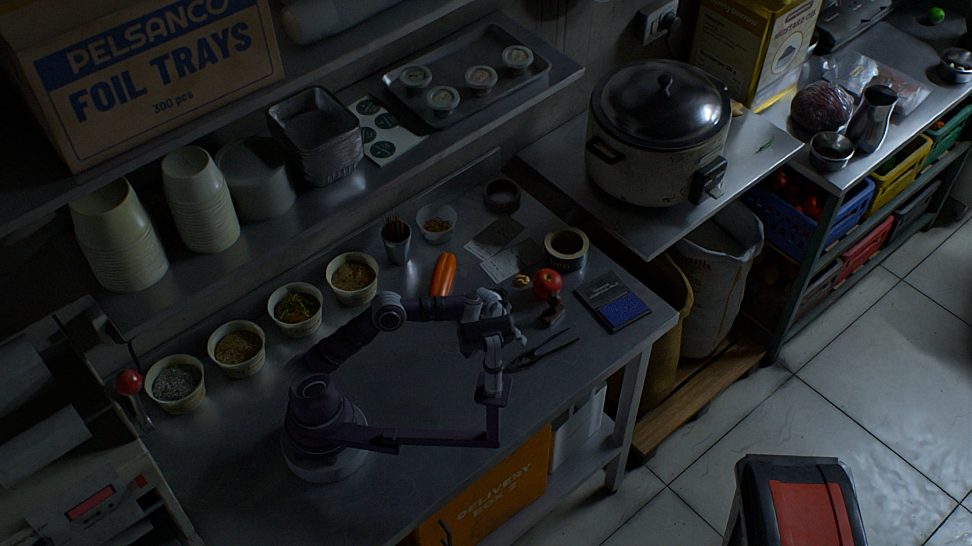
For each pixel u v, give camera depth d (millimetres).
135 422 1639
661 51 2550
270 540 1723
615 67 2231
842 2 2784
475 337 1483
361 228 2116
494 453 1832
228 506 1767
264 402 1914
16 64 1113
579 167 2323
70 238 1576
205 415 1896
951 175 3144
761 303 3008
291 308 2008
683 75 2153
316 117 1665
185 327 1934
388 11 1475
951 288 3184
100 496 1433
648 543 2611
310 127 1648
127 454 1447
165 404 1854
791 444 2807
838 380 2951
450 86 1824
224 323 1986
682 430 2840
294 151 1582
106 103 1206
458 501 2052
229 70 1297
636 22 2378
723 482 2728
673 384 2717
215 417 1893
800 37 2465
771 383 2946
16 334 1652
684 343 2820
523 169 2437
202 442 1856
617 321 2022
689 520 2653
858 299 3158
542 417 1883
